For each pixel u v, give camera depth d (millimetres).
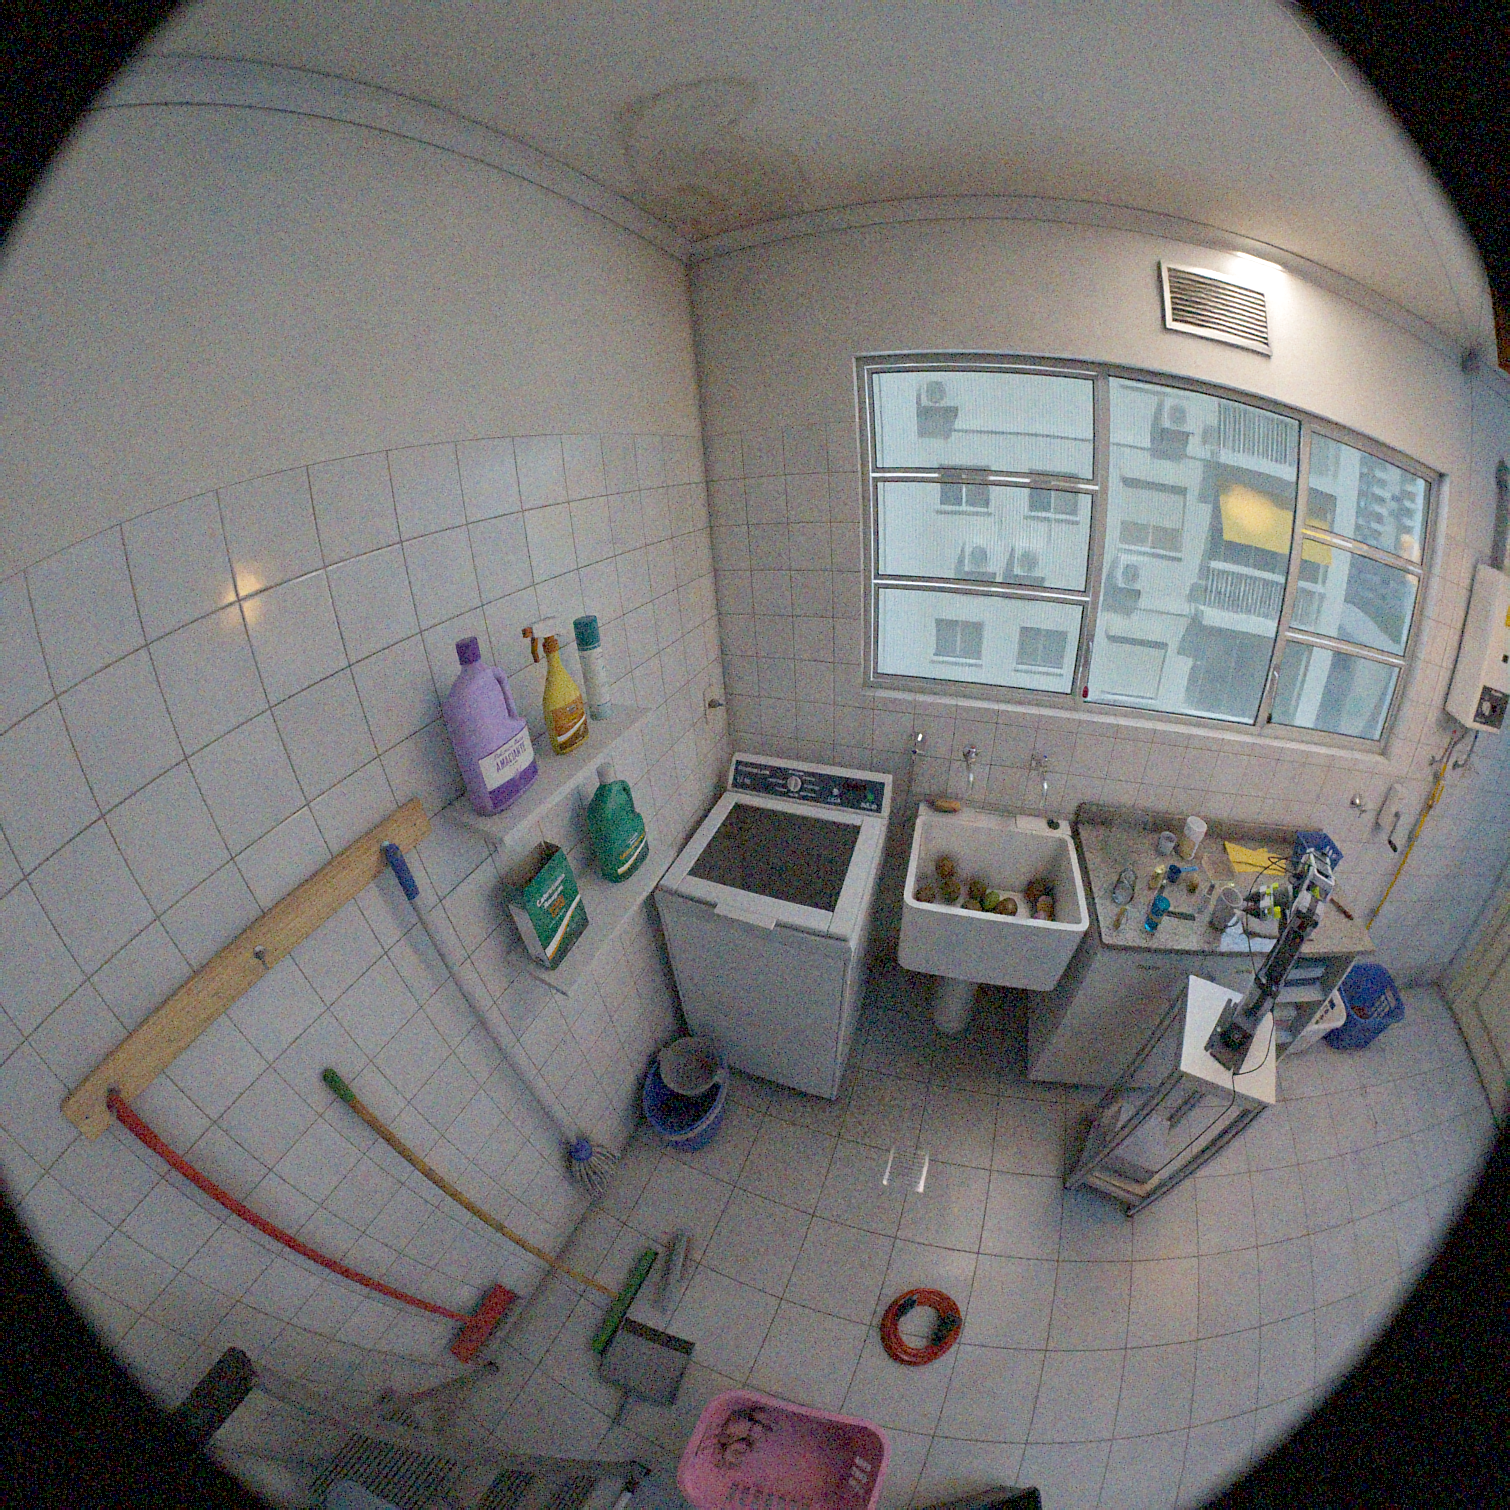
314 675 566
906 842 1867
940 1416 531
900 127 641
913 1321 827
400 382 608
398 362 592
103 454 205
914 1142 1380
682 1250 1089
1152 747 1300
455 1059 822
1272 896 767
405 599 707
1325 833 934
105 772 263
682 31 383
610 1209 1246
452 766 836
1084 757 1430
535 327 846
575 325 950
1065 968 1217
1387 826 769
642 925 1520
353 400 539
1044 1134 1263
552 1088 1114
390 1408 247
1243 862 1104
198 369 297
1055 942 1176
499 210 662
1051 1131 1263
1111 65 270
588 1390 672
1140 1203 829
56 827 189
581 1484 336
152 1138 199
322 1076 533
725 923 1348
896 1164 1319
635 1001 1504
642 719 1090
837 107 598
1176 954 984
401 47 241
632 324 1136
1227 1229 621
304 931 534
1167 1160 968
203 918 388
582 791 1208
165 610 335
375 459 604
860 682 1695
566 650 1109
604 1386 692
